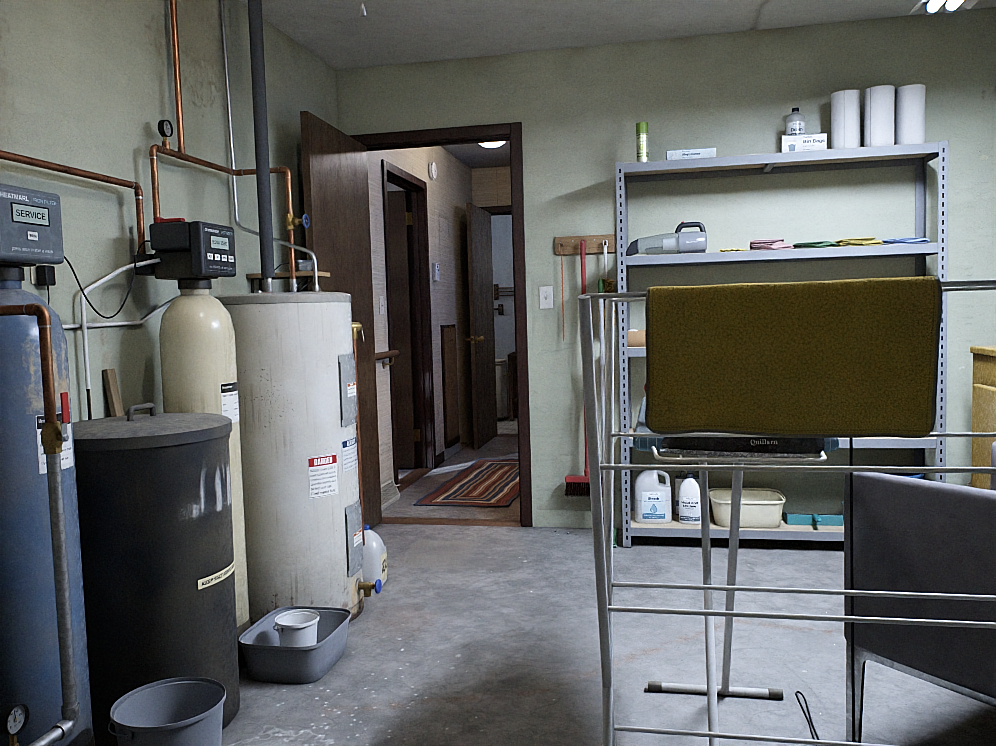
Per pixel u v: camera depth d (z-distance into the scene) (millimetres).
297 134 3909
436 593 3346
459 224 6989
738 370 859
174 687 2031
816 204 3946
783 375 848
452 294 6723
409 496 5167
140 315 2718
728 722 2236
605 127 4119
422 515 4663
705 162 3706
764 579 3396
